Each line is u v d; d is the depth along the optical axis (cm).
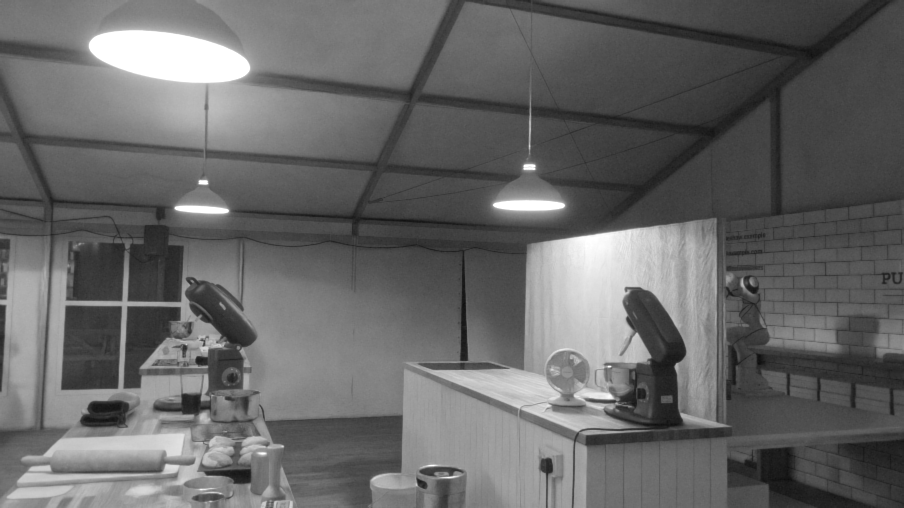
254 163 635.7
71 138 571.2
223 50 191.9
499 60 523.3
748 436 290.8
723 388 287.9
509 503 299.0
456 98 566.6
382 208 750.0
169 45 178.4
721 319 290.1
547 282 437.9
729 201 632.6
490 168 685.2
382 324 766.8
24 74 490.5
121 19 161.9
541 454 262.9
